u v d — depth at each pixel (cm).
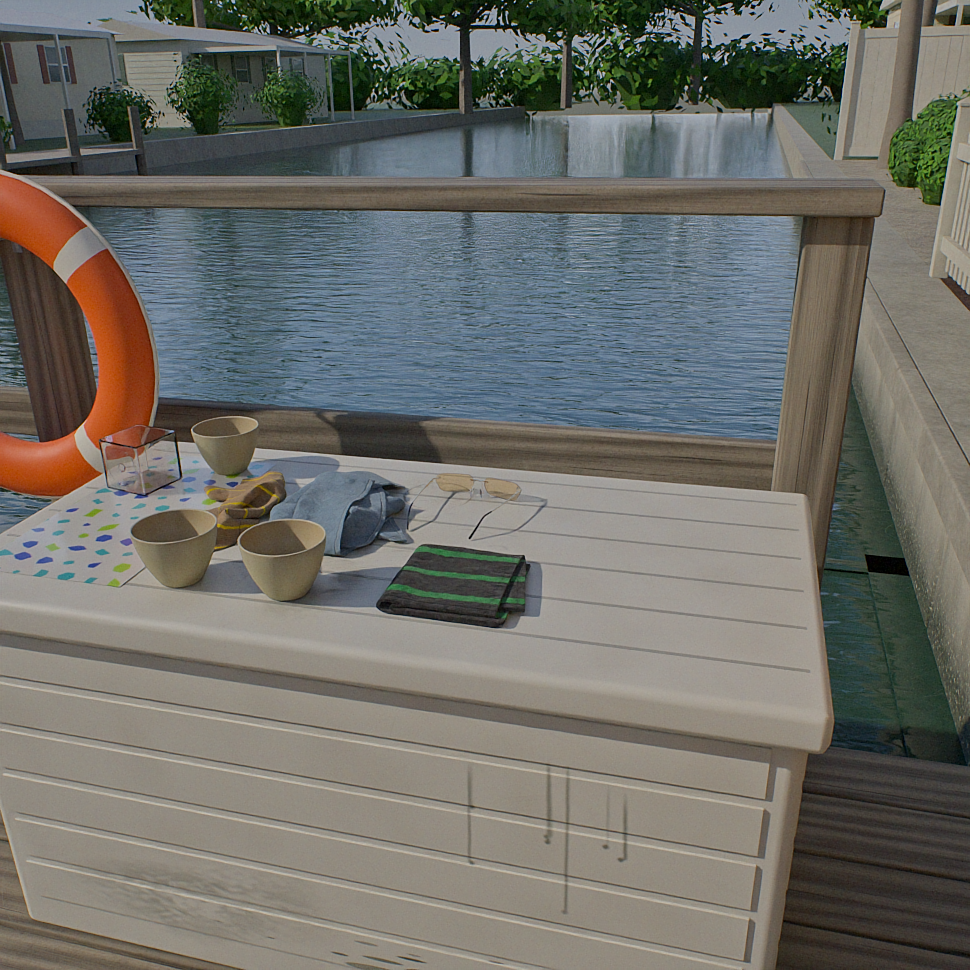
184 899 126.9
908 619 317.8
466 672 97.0
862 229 129.2
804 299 134.7
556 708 95.6
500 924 112.9
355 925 119.8
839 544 370.3
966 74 1382.6
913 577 339.6
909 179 1056.9
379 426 170.9
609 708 93.9
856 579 347.0
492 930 113.7
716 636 101.0
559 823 104.8
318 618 106.0
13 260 167.5
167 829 122.3
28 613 110.4
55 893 134.0
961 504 271.0
